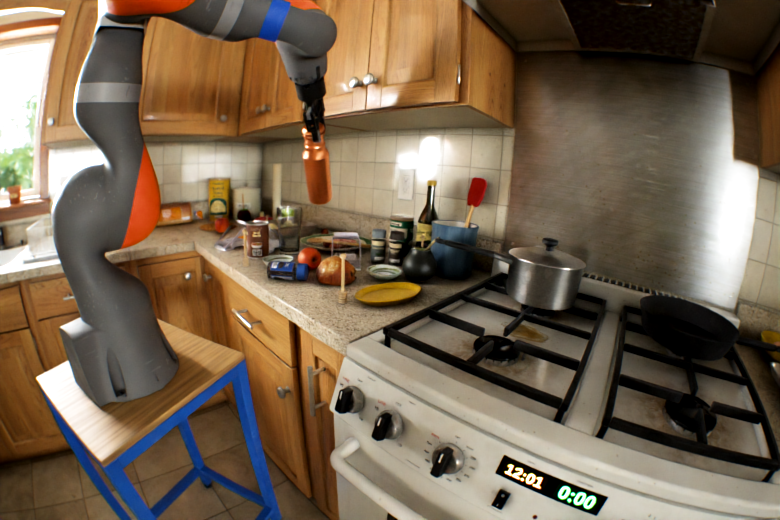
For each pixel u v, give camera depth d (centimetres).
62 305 77.9
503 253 98.0
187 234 127.8
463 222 99.3
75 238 37.9
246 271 86.1
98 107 34.5
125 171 43.3
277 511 86.0
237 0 42.9
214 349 70.0
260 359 93.3
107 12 28.6
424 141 111.5
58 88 73.0
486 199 99.3
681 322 54.3
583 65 69.9
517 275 67.4
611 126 68.9
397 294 76.2
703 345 37.2
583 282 75.1
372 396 47.9
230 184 181.2
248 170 188.1
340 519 62.8
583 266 62.5
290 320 67.8
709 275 55.1
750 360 38.4
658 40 45.5
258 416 105.9
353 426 48.8
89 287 41.3
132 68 37.1
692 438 26.2
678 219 60.3
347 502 58.0
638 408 35.9
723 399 31.6
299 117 107.5
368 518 53.7
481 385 45.2
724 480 16.1
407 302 73.3
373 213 133.5
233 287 97.5
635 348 46.4
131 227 47.2
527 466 31.5
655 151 61.8
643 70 58.5
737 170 45.6
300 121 109.2
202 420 133.0
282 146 175.0
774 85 25.2
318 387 71.6
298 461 89.2
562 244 84.4
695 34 35.1
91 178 39.4
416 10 68.9
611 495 24.1
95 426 36.2
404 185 119.9
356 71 86.0
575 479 27.5
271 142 183.2
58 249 37.2
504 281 91.1
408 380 44.3
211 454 113.5
